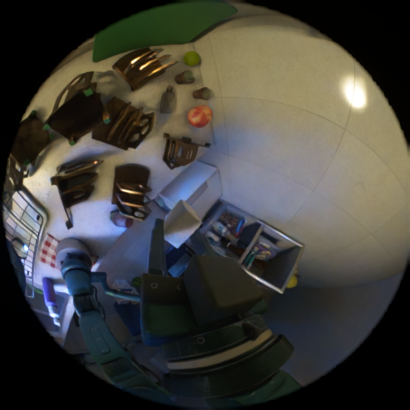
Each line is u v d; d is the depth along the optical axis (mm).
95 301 134
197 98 326
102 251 316
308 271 901
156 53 100
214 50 162
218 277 50
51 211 121
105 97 132
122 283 1353
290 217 609
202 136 480
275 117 292
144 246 1610
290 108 231
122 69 99
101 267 1029
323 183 326
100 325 74
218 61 203
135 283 1539
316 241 558
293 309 1162
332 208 350
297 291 1482
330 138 201
